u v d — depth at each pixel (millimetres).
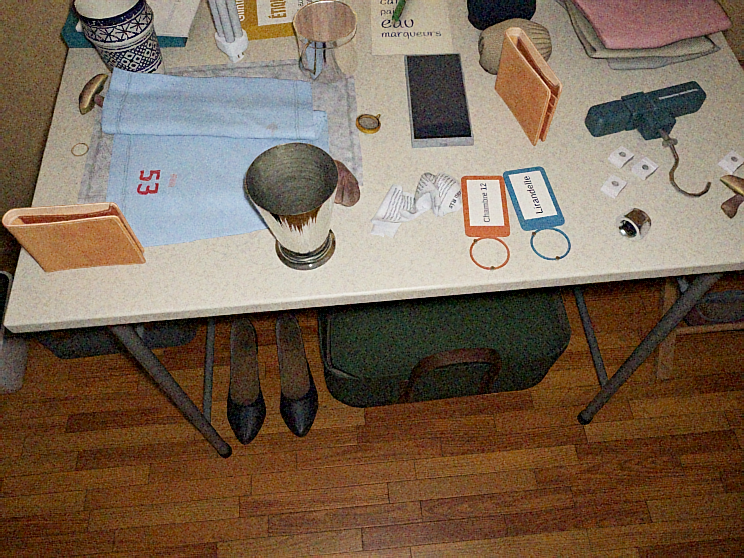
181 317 632
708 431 1265
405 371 1149
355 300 633
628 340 1371
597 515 1188
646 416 1283
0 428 1302
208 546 1176
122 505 1217
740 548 1153
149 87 765
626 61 766
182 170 702
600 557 1151
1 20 954
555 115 740
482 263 638
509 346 1135
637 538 1166
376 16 838
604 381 1149
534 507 1198
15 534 1195
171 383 918
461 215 669
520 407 1299
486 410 1298
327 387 1298
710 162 698
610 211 667
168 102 745
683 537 1165
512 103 733
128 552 1174
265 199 603
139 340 797
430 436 1273
